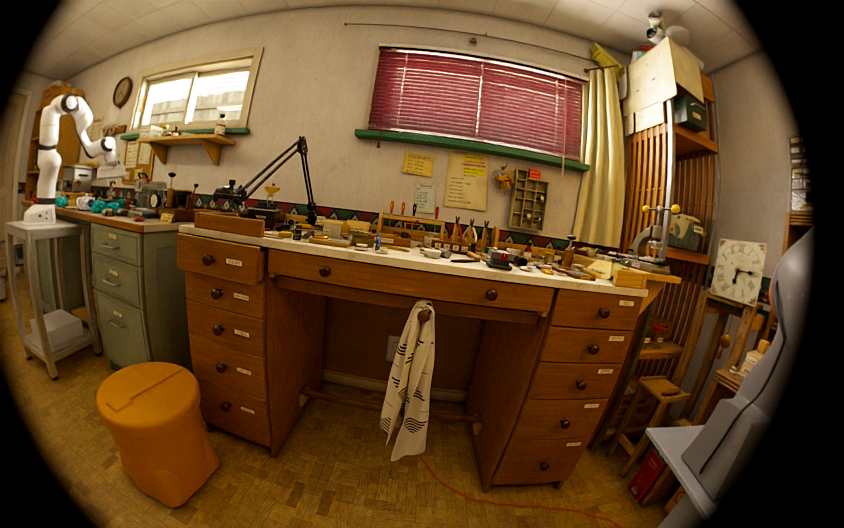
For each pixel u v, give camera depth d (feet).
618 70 3.629
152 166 4.785
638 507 1.933
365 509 2.345
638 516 1.794
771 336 1.549
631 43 3.417
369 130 4.137
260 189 4.635
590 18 3.259
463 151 4.282
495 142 4.087
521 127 4.017
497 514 2.313
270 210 3.207
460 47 4.095
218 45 4.429
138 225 2.803
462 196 4.350
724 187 3.062
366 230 4.356
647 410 3.151
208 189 4.731
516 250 3.709
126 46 4.428
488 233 4.007
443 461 3.222
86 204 3.212
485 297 2.363
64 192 3.847
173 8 3.567
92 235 2.943
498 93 3.991
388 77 4.109
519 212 4.290
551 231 4.283
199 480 2.030
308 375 4.031
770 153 1.966
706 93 2.473
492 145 4.001
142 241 2.910
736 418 0.618
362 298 2.669
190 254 2.436
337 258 2.464
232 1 3.770
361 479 2.787
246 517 1.893
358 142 4.411
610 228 3.663
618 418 3.217
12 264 2.077
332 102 4.377
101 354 3.489
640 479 2.177
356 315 4.643
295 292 3.278
